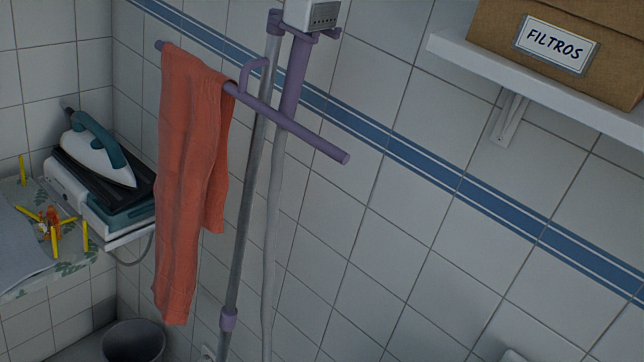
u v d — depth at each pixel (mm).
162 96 887
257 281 1315
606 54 493
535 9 524
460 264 896
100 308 1927
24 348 1723
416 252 951
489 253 852
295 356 1315
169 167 940
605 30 487
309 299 1201
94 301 1881
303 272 1183
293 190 1114
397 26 826
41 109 1336
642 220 684
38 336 1746
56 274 1086
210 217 977
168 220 1010
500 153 783
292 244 1176
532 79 523
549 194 755
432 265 937
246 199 936
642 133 474
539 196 766
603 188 703
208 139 852
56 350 1854
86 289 1815
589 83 511
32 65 1258
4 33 1169
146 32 1277
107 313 1975
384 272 1019
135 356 1851
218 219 981
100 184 1241
